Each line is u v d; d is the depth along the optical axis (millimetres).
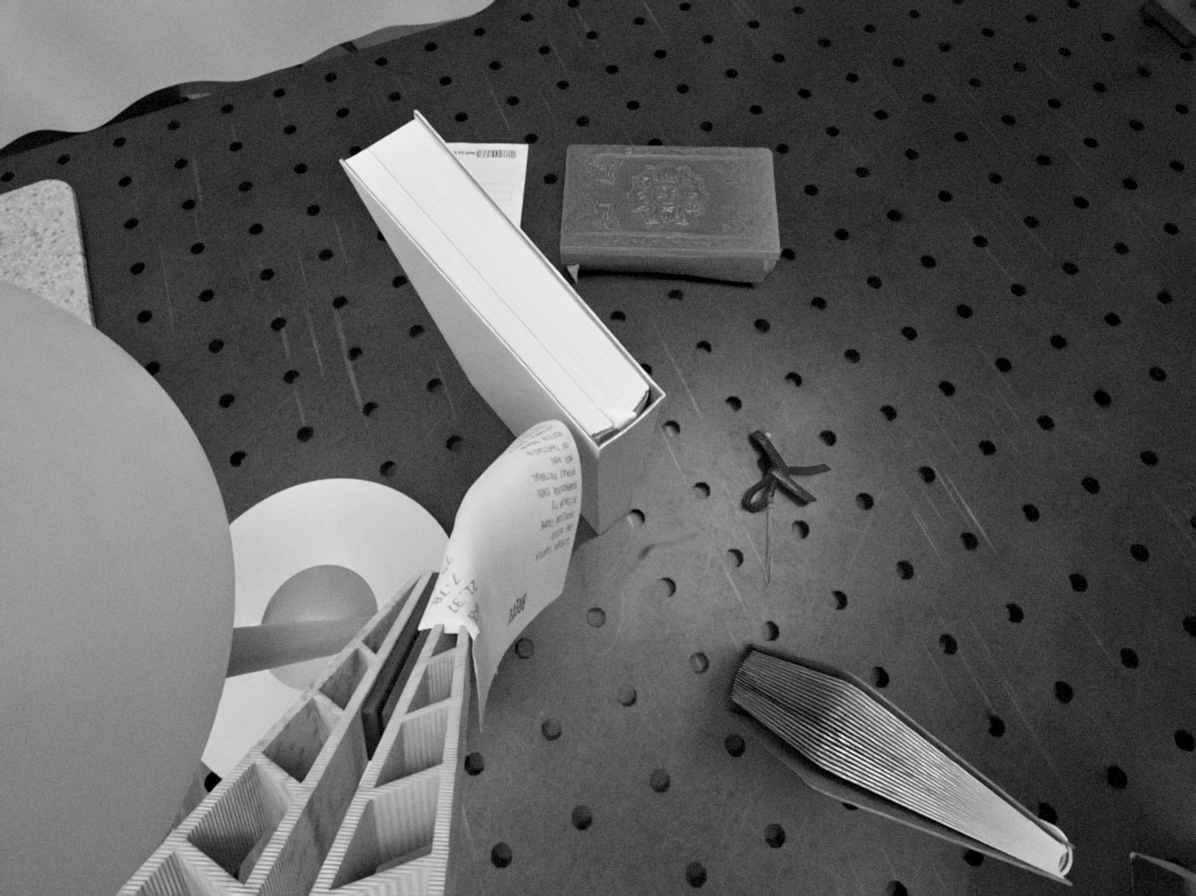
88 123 469
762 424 371
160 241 432
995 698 313
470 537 97
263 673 311
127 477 104
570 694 319
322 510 341
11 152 566
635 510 359
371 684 72
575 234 393
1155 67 471
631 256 390
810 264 412
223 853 57
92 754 88
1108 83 466
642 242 389
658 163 412
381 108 474
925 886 285
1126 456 358
